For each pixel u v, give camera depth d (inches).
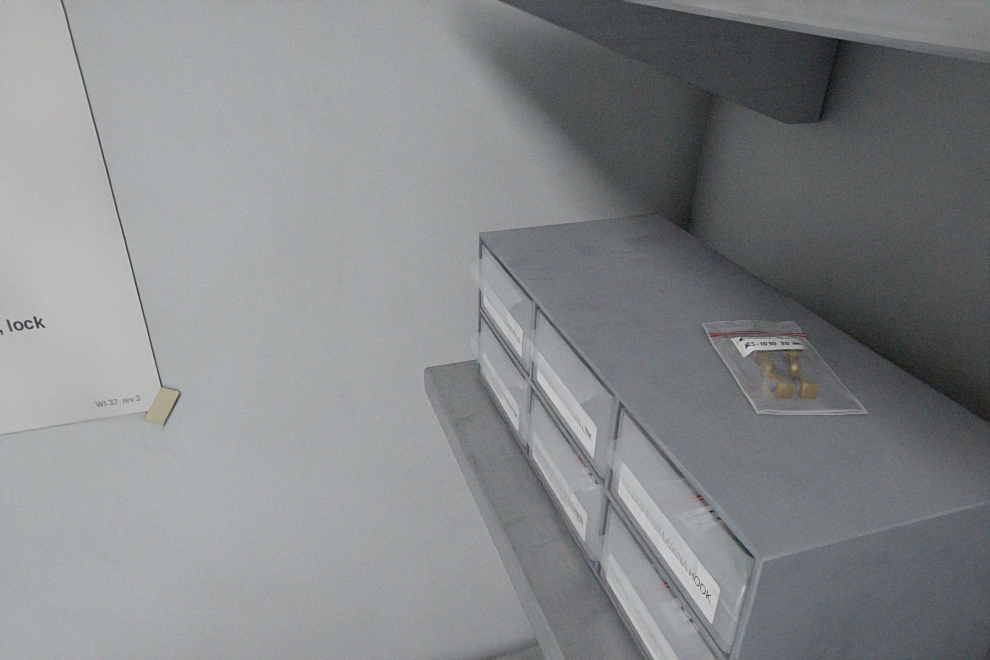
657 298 17.94
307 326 25.59
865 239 20.66
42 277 21.97
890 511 11.43
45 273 21.94
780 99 20.77
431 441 29.89
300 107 22.05
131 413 25.02
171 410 25.45
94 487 25.92
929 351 19.21
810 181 22.34
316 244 24.26
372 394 27.84
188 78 20.74
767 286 18.66
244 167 22.36
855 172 20.68
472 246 26.19
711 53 19.39
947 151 17.96
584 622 15.64
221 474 27.36
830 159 21.48
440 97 23.27
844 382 14.70
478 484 19.55
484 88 23.60
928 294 19.00
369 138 23.16
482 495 19.25
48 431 24.39
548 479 18.78
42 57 19.41
